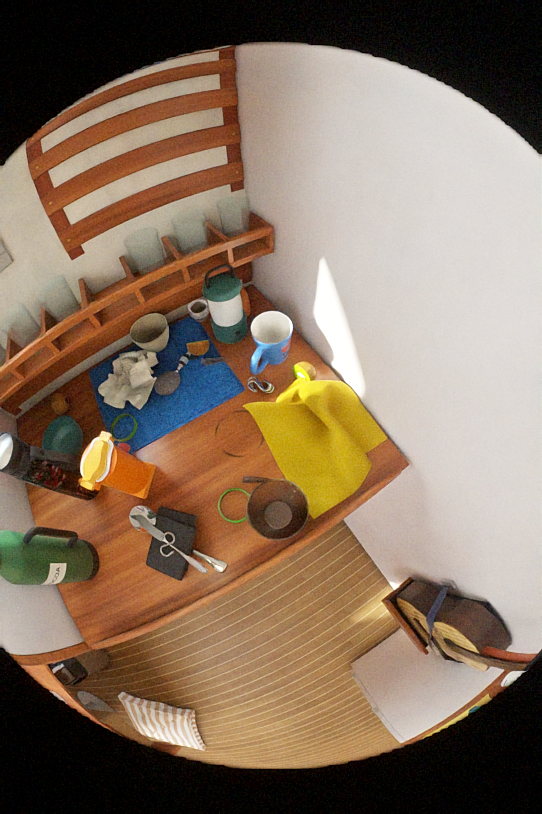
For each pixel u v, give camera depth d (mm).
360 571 1259
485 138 117
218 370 658
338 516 483
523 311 210
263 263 678
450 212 222
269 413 588
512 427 289
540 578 288
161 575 463
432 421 438
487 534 413
